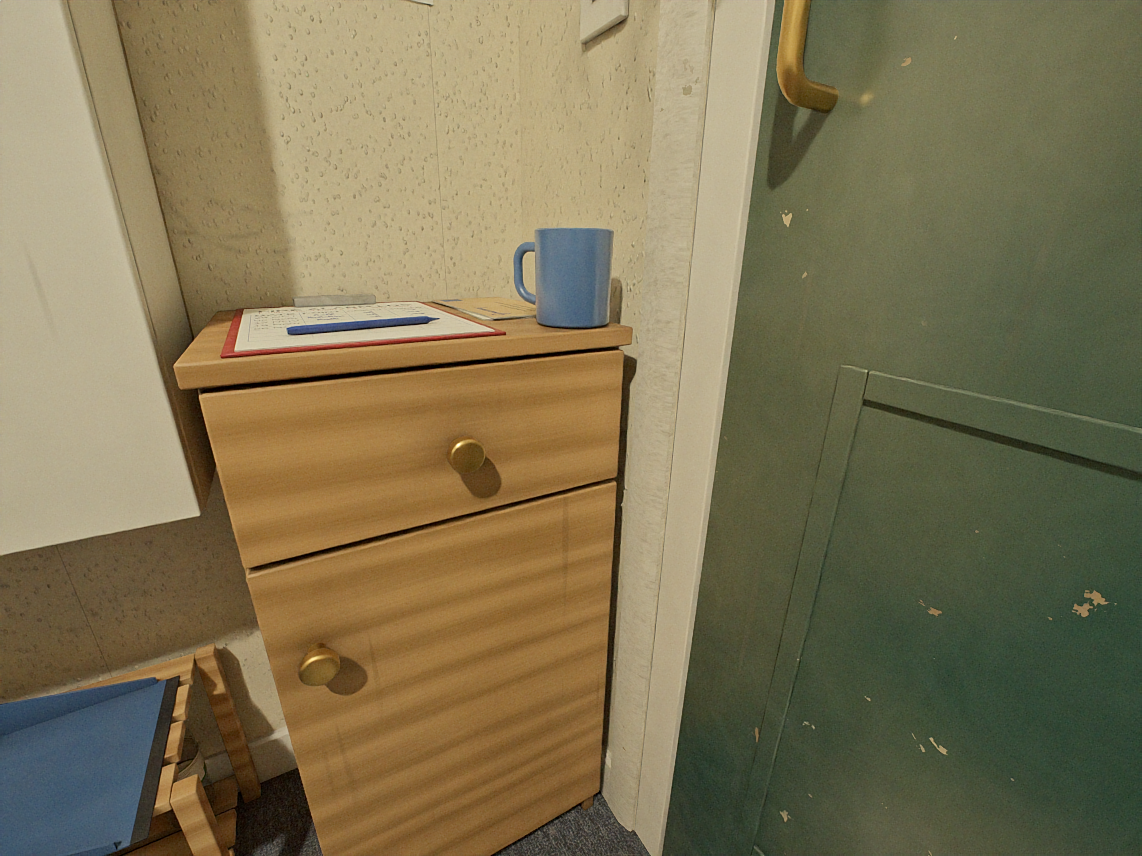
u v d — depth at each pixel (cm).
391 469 44.1
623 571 68.2
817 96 32.8
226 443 37.0
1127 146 22.6
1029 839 30.7
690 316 49.0
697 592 56.3
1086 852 28.2
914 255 31.3
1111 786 26.8
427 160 68.2
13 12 33.0
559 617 60.7
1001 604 30.2
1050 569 27.8
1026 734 30.1
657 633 63.4
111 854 69.0
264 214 61.1
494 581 53.9
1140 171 22.4
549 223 70.2
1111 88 22.7
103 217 38.6
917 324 31.8
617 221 56.5
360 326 45.4
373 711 51.4
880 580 36.8
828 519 39.3
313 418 39.5
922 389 31.8
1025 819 30.8
